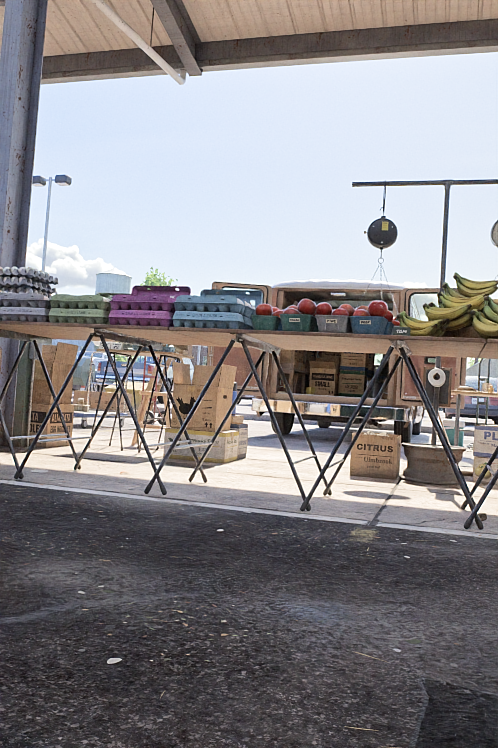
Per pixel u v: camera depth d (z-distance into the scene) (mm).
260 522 2536
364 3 6685
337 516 2789
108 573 1699
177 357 5283
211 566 1838
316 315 2866
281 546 2145
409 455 4317
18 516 2342
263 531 2368
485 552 2246
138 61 7707
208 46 7481
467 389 5244
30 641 1214
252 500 3060
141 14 7198
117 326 3089
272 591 1637
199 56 7504
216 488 3387
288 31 7188
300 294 9069
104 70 7841
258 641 1293
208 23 7248
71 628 1295
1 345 4555
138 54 7712
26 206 4667
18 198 4644
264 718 980
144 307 3080
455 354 3308
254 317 2949
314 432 10118
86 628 1300
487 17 6658
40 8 4722
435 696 1092
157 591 1574
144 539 2116
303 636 1336
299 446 6845
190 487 3362
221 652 1225
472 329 2920
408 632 1398
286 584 1707
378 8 6725
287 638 1319
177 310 3040
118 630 1302
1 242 4404
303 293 9000
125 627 1321
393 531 2524
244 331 2923
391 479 4318
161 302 3047
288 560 1964
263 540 2218
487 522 2866
